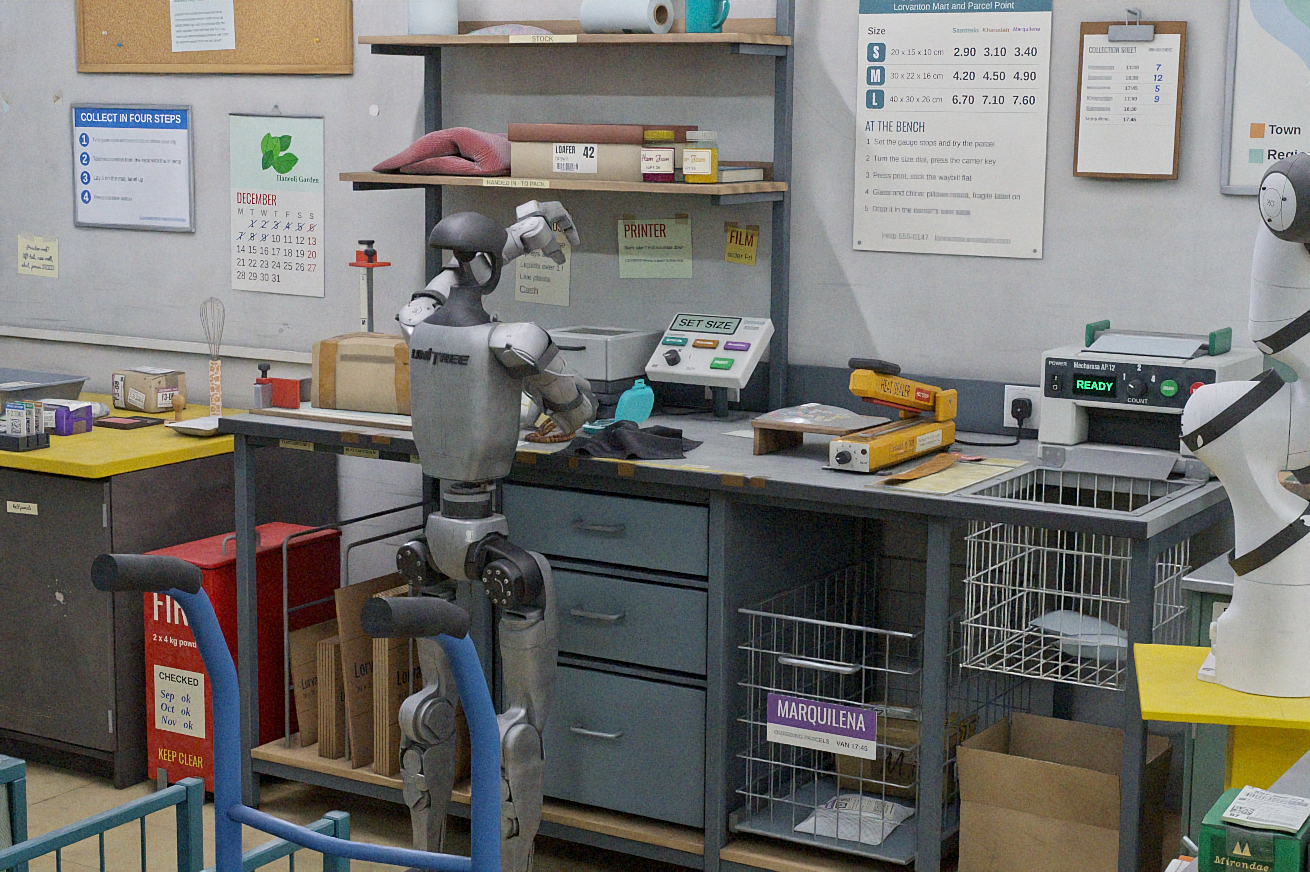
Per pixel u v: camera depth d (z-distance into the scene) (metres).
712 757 4.025
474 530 3.926
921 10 4.401
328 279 5.302
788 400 4.637
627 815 4.231
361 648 4.526
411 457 4.308
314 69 5.218
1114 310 4.275
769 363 4.615
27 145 5.779
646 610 4.101
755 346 4.454
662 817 4.142
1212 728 3.480
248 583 4.581
